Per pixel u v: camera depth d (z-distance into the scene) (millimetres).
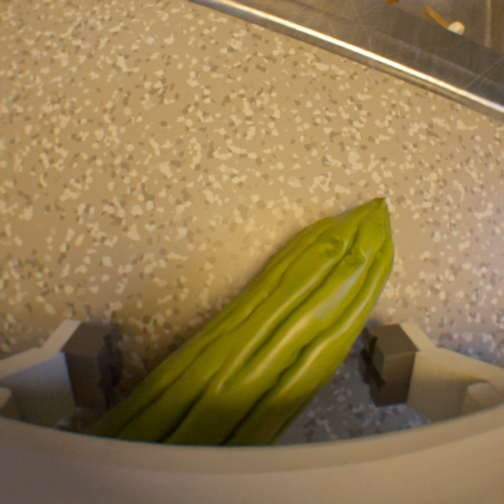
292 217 119
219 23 146
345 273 83
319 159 129
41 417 54
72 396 63
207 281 105
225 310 81
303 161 127
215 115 129
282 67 142
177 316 99
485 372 64
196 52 139
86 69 128
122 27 138
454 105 148
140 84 129
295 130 132
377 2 162
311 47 148
